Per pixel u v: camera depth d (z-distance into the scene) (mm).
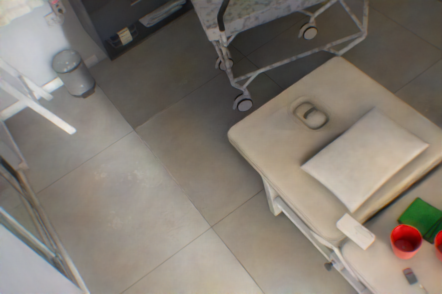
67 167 3199
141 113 3342
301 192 2080
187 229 2790
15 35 3214
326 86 2366
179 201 2902
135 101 3414
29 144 3372
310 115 2297
